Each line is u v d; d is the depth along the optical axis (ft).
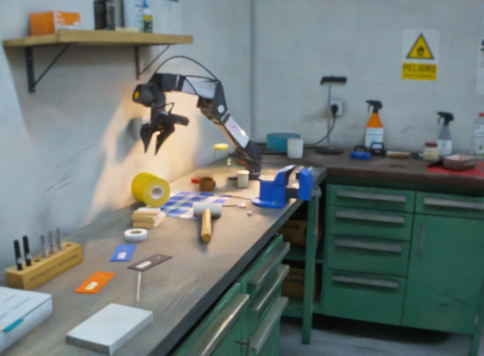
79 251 4.566
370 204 8.328
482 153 8.910
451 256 8.136
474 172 8.001
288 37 9.885
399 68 9.379
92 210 5.836
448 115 8.997
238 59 9.589
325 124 10.198
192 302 3.849
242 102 10.051
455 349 8.923
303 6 9.594
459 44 8.872
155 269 4.447
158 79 6.137
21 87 4.537
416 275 8.434
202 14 7.897
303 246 9.511
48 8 4.699
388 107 9.680
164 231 5.391
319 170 8.083
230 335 4.791
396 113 9.665
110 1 4.953
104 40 4.610
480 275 8.064
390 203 8.211
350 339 9.377
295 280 9.689
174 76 6.185
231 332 4.808
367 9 9.223
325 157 9.105
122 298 3.927
